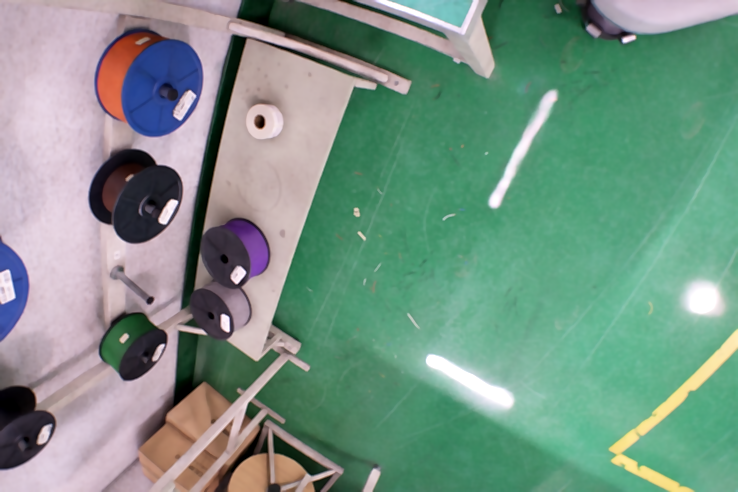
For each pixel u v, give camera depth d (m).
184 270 1.412
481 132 0.952
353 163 1.128
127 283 0.875
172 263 1.314
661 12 0.501
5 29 0.450
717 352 0.859
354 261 1.251
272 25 1.064
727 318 0.822
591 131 0.839
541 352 1.099
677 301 0.876
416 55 0.943
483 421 1.279
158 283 1.290
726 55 0.629
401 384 1.363
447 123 0.979
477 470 1.380
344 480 1.750
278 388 1.662
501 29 0.837
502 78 0.881
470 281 1.114
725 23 0.603
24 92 0.548
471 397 1.262
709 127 0.707
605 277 0.945
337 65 0.987
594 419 1.099
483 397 1.242
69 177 0.747
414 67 0.957
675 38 0.673
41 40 0.524
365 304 1.296
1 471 0.836
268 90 0.911
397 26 0.782
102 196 0.716
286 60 0.863
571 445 1.168
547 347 1.085
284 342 1.454
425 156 1.035
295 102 0.894
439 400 1.321
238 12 0.945
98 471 1.426
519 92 0.877
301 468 1.675
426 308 1.206
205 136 1.132
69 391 0.902
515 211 0.989
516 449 1.267
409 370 1.324
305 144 0.925
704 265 0.814
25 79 0.536
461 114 0.956
